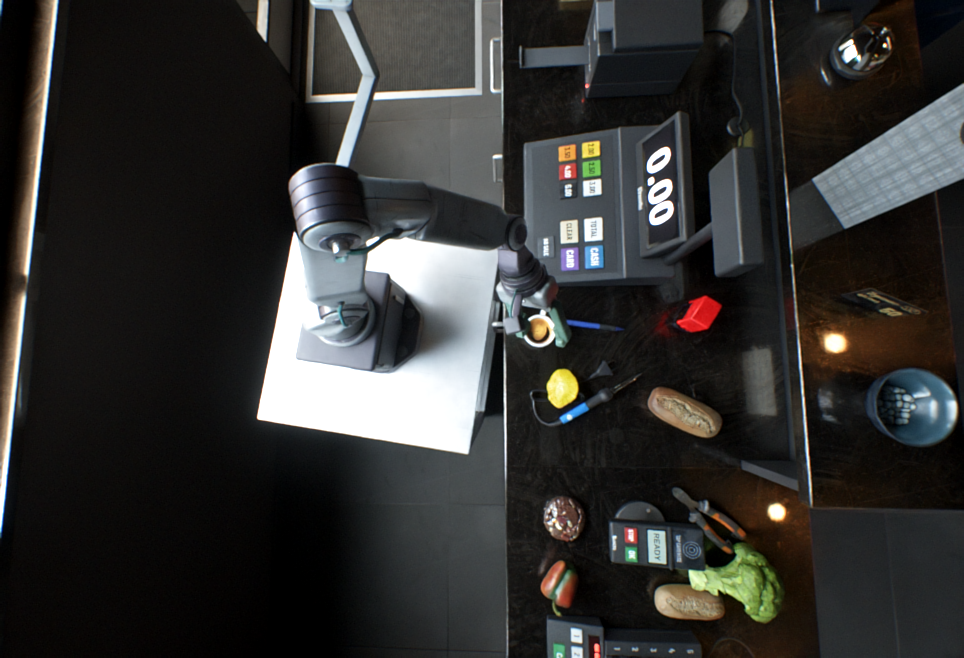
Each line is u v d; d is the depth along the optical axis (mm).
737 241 533
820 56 687
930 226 649
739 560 881
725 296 854
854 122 673
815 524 1625
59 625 864
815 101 680
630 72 834
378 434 973
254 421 1546
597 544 954
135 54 1056
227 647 1385
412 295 1001
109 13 987
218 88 1365
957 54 1772
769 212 865
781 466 764
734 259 541
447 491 1730
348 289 540
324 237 347
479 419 1341
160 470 1121
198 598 1256
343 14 607
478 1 1940
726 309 852
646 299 864
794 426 656
